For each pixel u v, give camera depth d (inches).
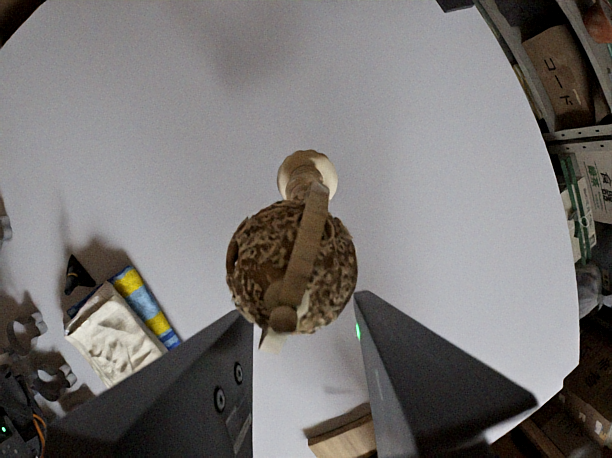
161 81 13.37
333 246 4.01
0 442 7.31
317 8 12.97
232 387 3.68
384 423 2.46
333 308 4.03
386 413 2.27
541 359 16.14
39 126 13.36
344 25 13.14
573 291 15.49
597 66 20.88
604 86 21.52
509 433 40.84
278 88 13.60
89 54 12.89
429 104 13.78
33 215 14.12
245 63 13.38
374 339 2.77
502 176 14.33
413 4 12.91
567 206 32.55
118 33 12.80
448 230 14.69
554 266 15.16
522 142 14.07
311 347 15.41
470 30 13.11
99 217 14.27
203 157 13.99
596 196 35.20
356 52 13.37
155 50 13.09
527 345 15.89
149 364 2.86
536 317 15.62
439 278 15.04
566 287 15.42
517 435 48.66
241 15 12.96
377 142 14.04
